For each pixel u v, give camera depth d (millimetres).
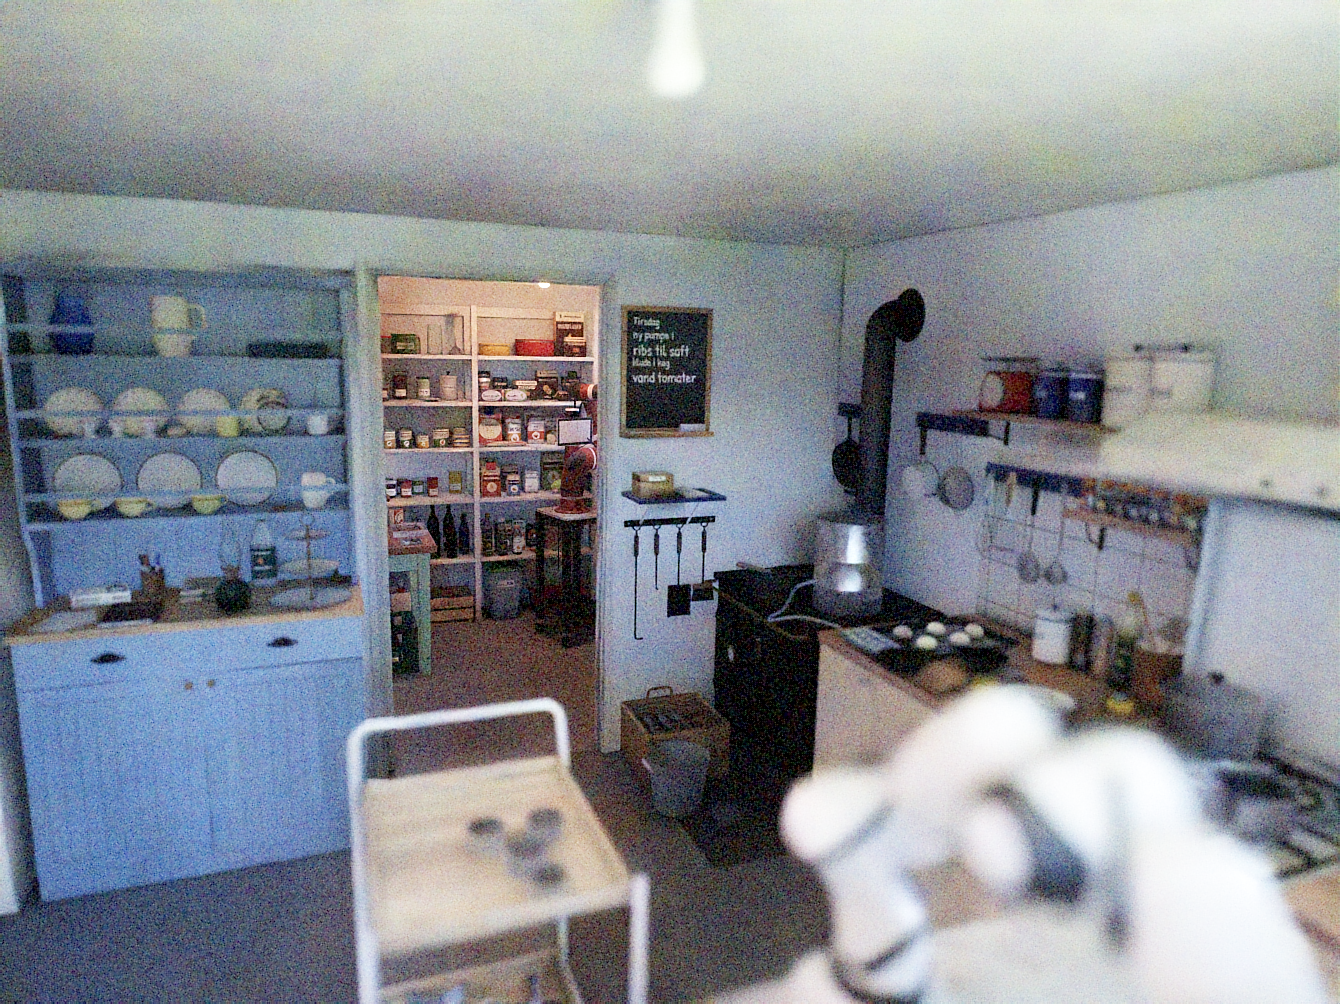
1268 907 630
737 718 3665
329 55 1381
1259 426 1790
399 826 1816
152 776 2769
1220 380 2252
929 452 3351
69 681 2638
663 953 2562
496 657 4944
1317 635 1990
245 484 3082
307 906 2738
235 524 3112
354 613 2888
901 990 1031
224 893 2793
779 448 3872
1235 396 2217
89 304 2840
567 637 5109
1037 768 736
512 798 1938
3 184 2656
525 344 5420
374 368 3303
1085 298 2637
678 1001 2375
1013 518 2944
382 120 1781
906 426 3477
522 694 4430
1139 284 2462
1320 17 1139
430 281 5395
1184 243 2329
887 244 3541
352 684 2946
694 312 3599
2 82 1571
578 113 1694
